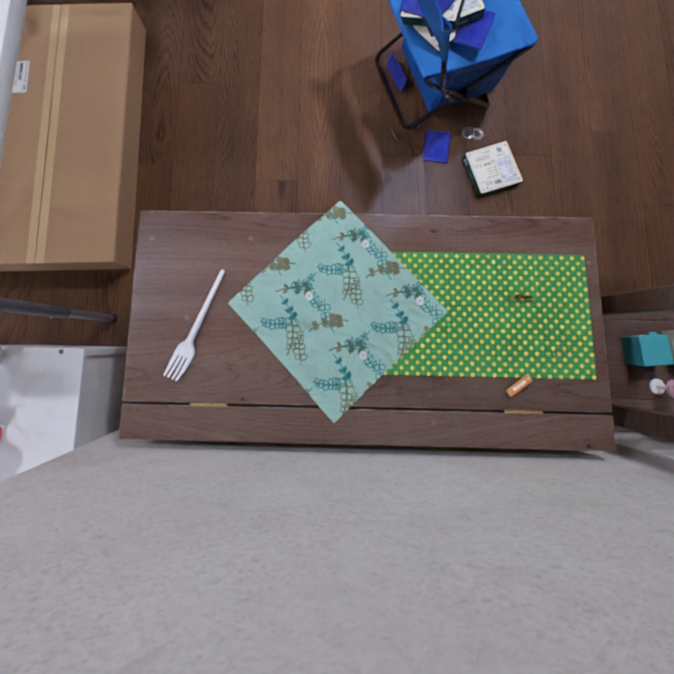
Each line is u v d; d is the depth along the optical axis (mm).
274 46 1572
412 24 1183
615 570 453
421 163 1484
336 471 782
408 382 911
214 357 925
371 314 935
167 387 915
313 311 935
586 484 739
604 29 1568
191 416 904
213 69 1558
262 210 1460
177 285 955
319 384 911
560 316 931
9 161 1365
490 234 967
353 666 310
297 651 324
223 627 349
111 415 1238
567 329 925
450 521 570
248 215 982
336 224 974
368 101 1528
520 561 468
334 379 911
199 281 956
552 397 903
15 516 557
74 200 1339
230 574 429
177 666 307
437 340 924
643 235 1429
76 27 1449
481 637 344
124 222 1382
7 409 1045
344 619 363
